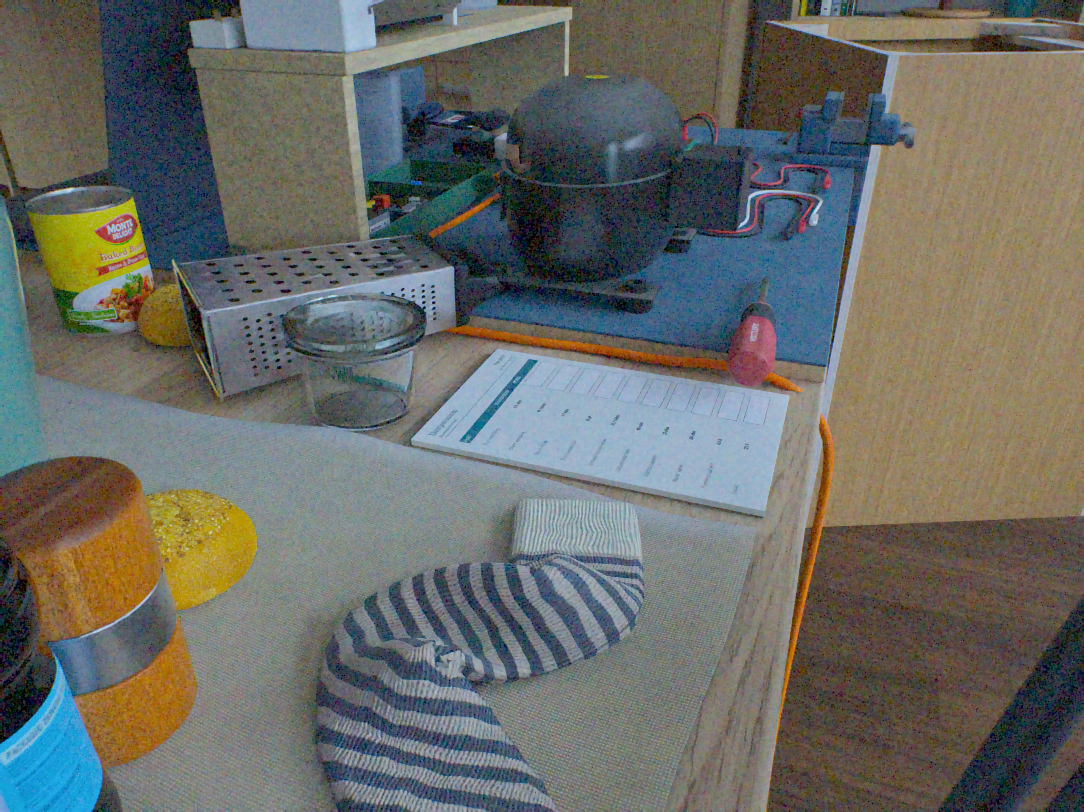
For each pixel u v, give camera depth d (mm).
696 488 466
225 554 388
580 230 639
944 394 1514
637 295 651
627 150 620
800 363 586
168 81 761
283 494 465
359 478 478
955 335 1455
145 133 759
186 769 311
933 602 1461
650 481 472
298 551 423
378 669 316
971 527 1647
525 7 1079
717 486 467
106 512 273
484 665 339
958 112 1264
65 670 282
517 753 307
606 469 483
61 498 279
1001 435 1567
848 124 1070
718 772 312
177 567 375
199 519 391
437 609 363
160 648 305
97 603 276
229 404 564
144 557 290
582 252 648
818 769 1168
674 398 558
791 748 1199
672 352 617
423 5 763
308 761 314
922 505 1639
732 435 516
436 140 1241
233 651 364
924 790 1139
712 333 626
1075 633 418
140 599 290
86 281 639
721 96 2427
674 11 2360
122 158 745
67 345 648
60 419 541
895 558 1566
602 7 2423
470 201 929
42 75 3270
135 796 301
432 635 358
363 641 355
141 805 298
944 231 1357
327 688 333
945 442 1567
